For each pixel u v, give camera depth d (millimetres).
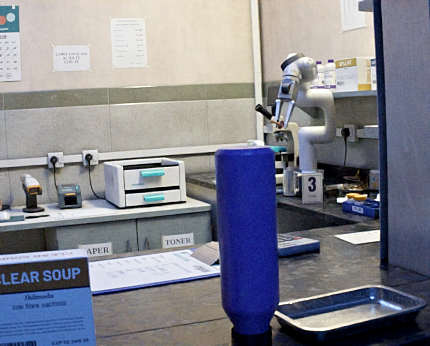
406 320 833
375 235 1416
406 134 1086
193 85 3875
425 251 1060
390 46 1104
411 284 1019
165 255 1310
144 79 3768
